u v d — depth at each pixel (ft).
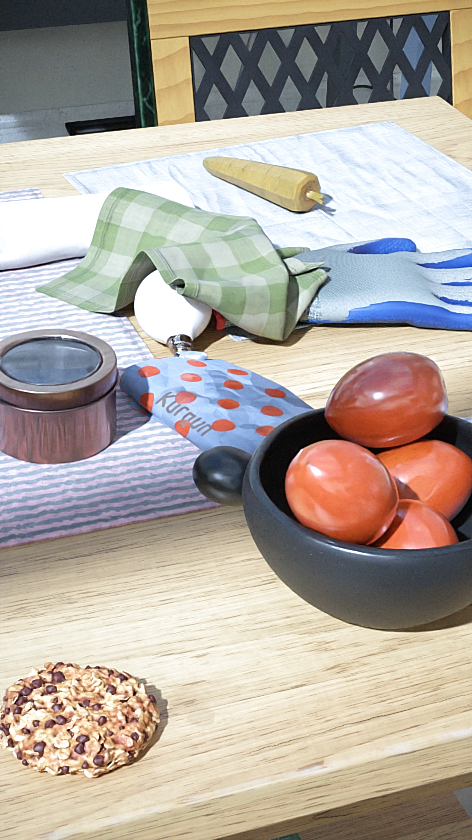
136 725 2.415
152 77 7.623
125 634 2.676
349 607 2.588
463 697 2.563
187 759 2.424
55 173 4.365
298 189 4.109
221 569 2.839
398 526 2.609
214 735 2.471
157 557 2.864
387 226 4.116
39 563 2.839
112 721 2.413
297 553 2.562
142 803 2.343
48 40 11.787
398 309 3.594
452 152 4.577
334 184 4.344
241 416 3.174
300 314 3.560
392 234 4.075
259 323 3.466
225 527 2.950
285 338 3.528
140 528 2.940
